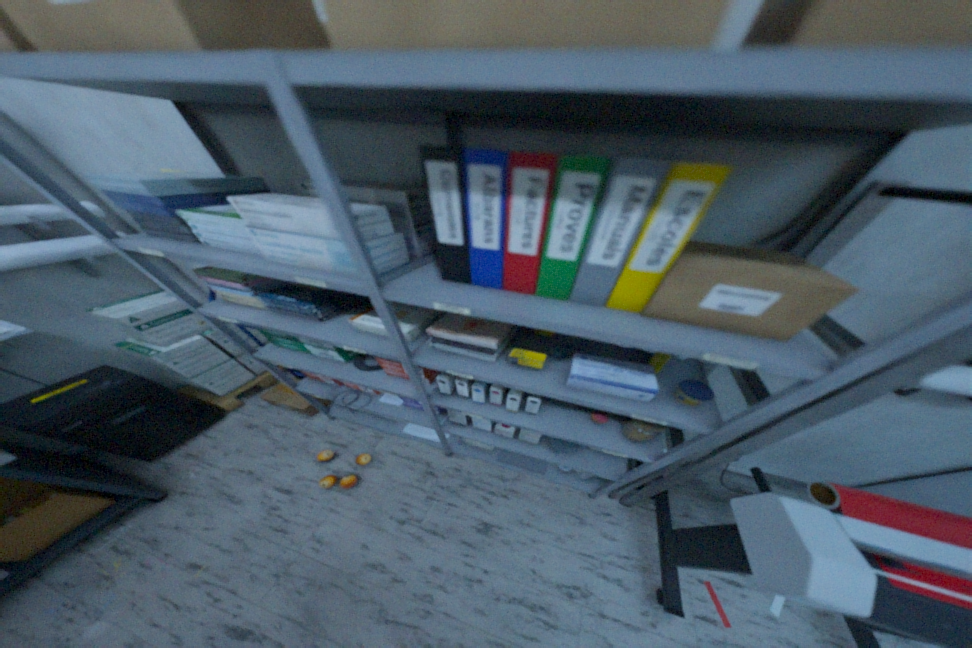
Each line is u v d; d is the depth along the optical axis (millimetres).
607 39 231
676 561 1073
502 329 806
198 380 1569
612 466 1157
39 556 1025
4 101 973
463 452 1528
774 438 605
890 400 914
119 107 862
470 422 1303
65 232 1220
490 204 462
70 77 386
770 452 1364
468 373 749
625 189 390
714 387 1106
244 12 346
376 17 262
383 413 1316
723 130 515
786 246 634
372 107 612
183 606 1017
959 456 1026
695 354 464
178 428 1499
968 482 1043
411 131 682
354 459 1539
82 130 978
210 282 932
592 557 1223
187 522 1239
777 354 455
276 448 1565
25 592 1023
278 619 1005
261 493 1360
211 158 916
